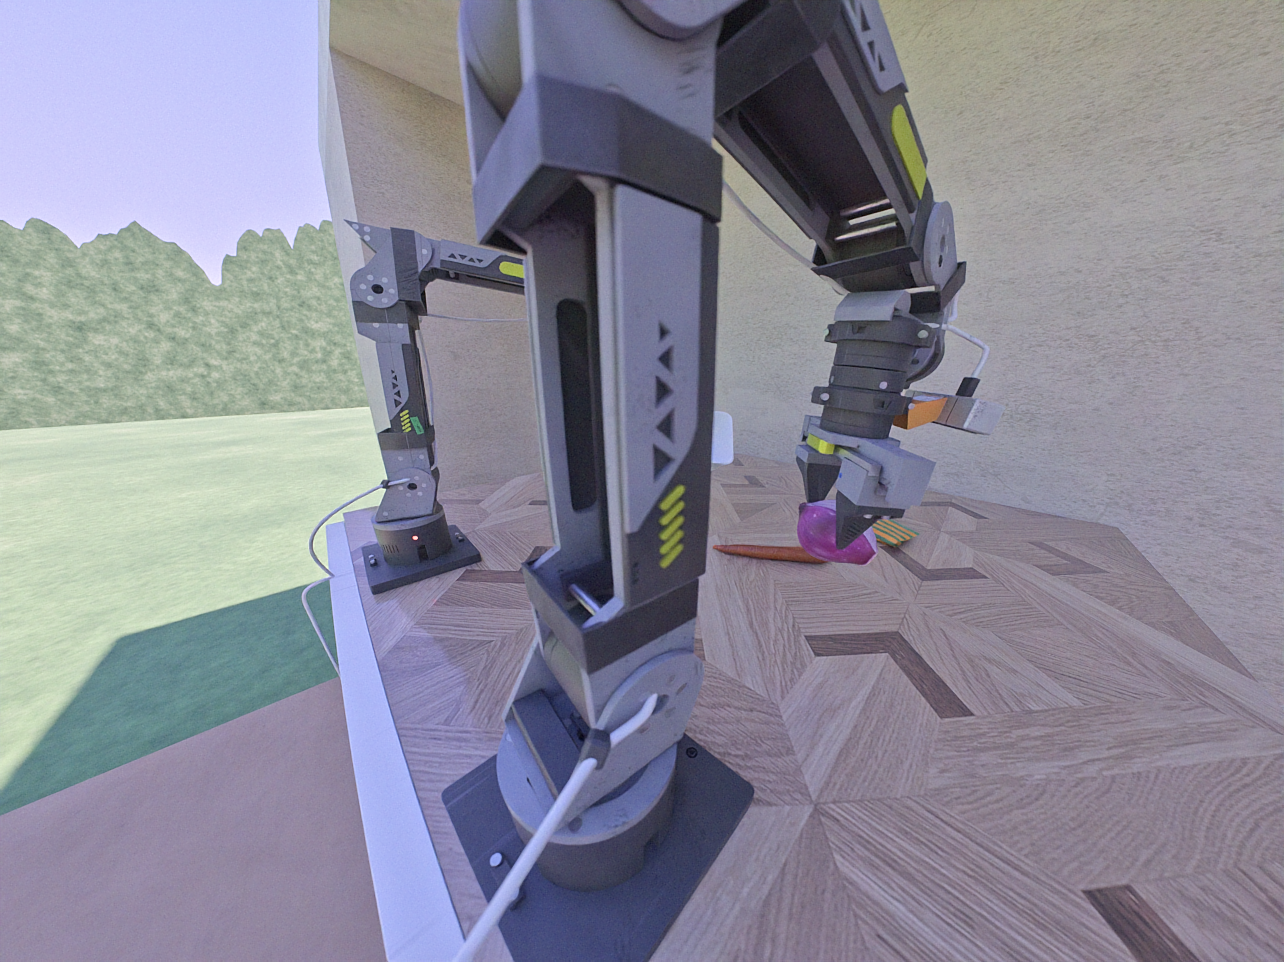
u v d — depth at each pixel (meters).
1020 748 0.226
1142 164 0.504
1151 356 0.556
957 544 0.553
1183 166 0.476
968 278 0.717
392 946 0.138
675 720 0.158
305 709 1.043
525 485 0.857
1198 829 0.169
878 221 0.217
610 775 0.138
